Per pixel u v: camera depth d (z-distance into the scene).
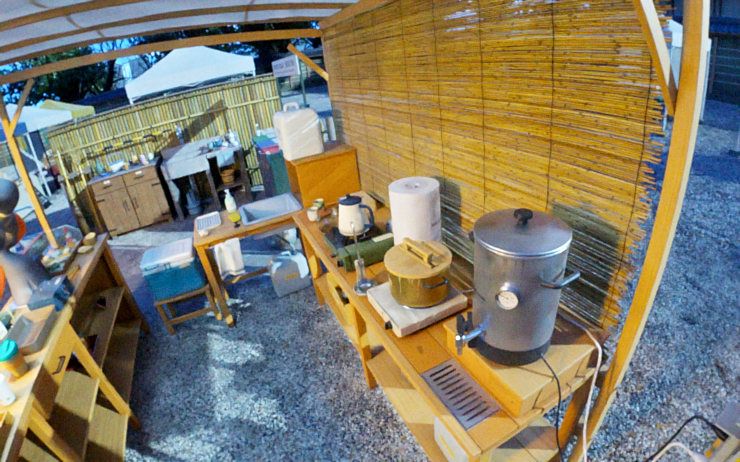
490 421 0.862
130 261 3.540
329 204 2.433
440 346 1.138
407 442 1.543
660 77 0.577
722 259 2.360
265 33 2.186
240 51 47.594
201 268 2.437
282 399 1.836
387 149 1.973
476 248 0.840
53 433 0.918
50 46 1.503
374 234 1.756
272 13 1.923
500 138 1.154
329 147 2.503
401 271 1.178
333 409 1.756
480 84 1.152
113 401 1.510
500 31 0.988
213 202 4.978
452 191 1.518
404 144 1.779
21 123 5.921
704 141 5.395
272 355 2.176
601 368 1.036
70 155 3.898
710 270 2.269
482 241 0.789
